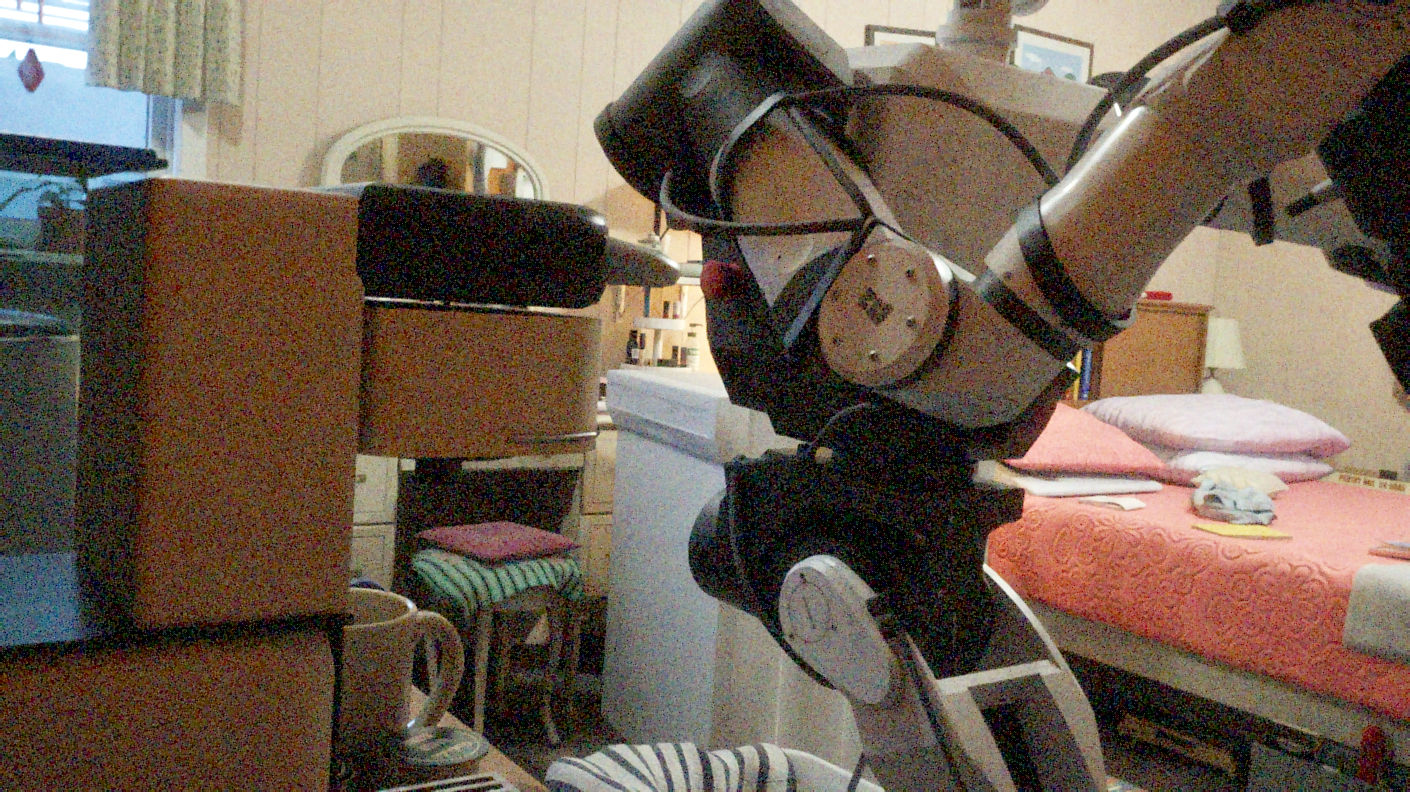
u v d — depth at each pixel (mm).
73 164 376
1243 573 2875
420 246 410
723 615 2406
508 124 3315
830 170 704
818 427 988
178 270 369
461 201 418
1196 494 3393
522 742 2956
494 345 428
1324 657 2702
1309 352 4783
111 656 374
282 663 400
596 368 461
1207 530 3085
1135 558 3107
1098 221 618
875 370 644
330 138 3059
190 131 2868
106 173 409
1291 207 656
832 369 676
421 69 3169
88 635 368
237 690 391
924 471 980
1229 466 3865
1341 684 2670
